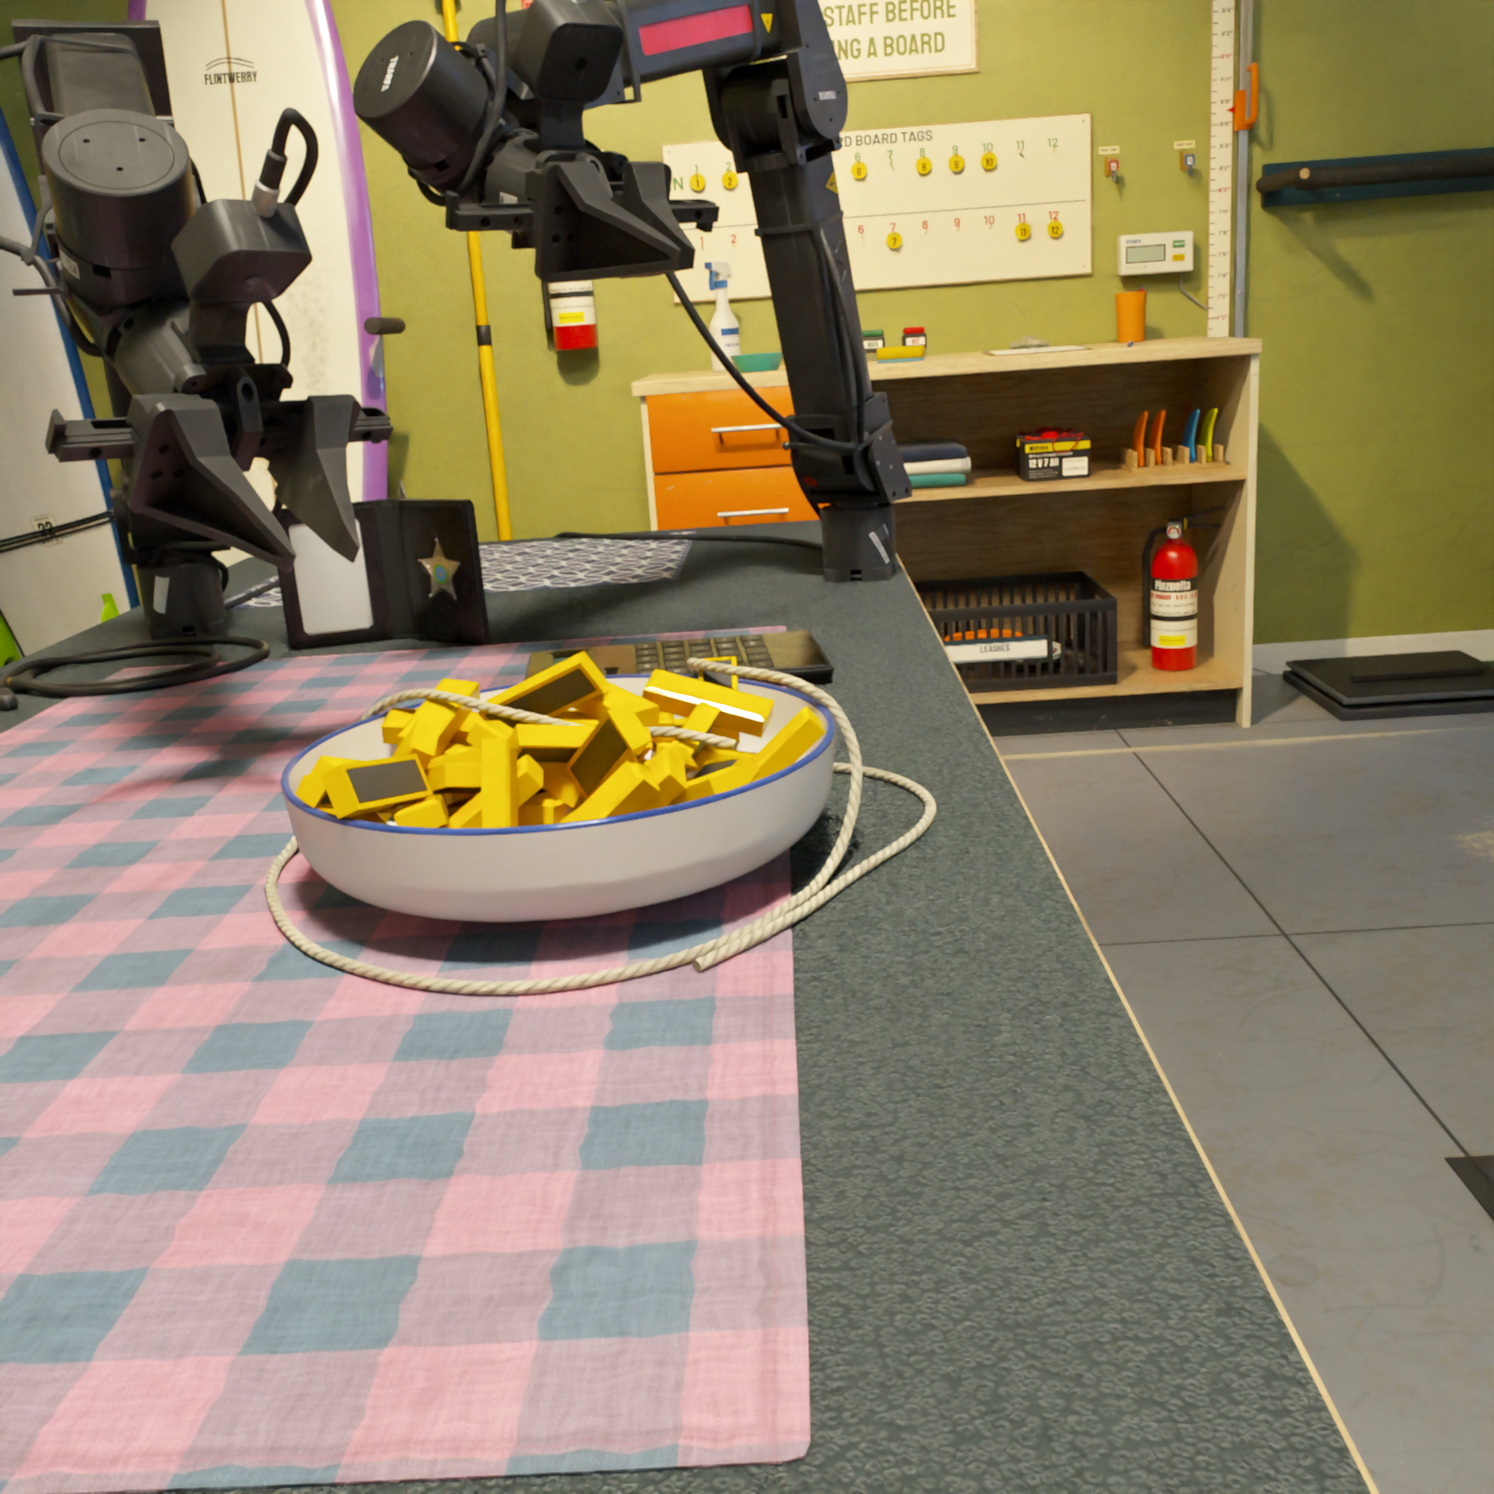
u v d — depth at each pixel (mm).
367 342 3403
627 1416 294
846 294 1121
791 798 536
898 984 477
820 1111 404
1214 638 3704
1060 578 3845
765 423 3319
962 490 3381
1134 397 3766
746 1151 385
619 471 3866
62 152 654
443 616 1065
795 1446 283
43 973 531
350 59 3603
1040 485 3375
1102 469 3580
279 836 665
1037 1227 347
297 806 533
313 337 3383
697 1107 409
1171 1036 2079
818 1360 307
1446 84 3582
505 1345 317
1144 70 3584
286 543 655
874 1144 386
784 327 1130
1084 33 3563
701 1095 415
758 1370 304
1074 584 3900
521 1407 299
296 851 643
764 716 618
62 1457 294
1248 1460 273
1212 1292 320
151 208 660
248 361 695
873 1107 404
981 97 3605
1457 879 2548
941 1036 441
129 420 653
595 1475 281
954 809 640
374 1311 332
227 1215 373
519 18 846
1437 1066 1951
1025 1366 301
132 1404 307
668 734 591
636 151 3651
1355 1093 1900
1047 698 3502
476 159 813
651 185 787
